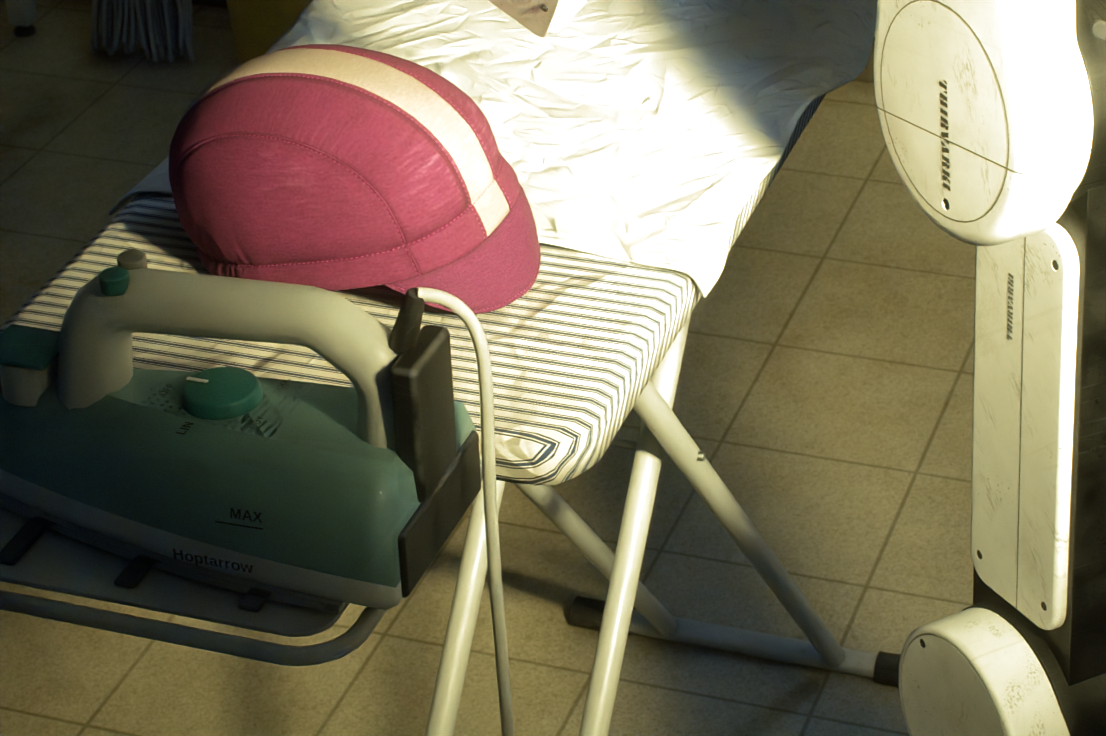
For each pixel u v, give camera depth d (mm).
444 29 1940
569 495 3038
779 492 3028
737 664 2761
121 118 3921
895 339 3306
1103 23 1459
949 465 3062
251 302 1335
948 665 1680
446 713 2060
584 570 2912
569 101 1830
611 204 1699
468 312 1318
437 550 1372
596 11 1957
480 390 1343
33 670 2795
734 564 2912
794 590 2450
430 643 2810
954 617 1695
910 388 3207
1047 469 1592
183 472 1367
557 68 1876
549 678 2752
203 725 2707
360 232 1551
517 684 2746
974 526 1688
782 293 3413
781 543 2942
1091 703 1654
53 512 1426
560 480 1481
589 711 2028
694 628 2772
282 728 2698
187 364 1551
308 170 1550
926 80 1498
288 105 1563
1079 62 1447
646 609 2670
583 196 1708
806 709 2694
